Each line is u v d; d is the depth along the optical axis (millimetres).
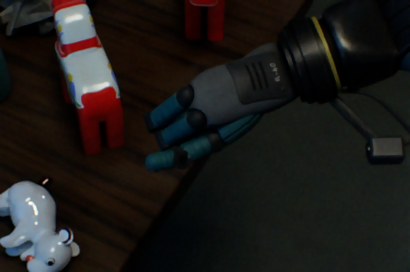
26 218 877
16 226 876
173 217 1806
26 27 1062
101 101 909
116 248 899
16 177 945
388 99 1973
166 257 1756
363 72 712
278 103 726
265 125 1934
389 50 709
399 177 1861
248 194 1837
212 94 706
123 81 1017
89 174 948
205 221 1801
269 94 717
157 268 1743
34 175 947
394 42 712
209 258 1755
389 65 715
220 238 1780
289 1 1086
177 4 1083
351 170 1870
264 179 1857
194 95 707
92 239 904
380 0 721
